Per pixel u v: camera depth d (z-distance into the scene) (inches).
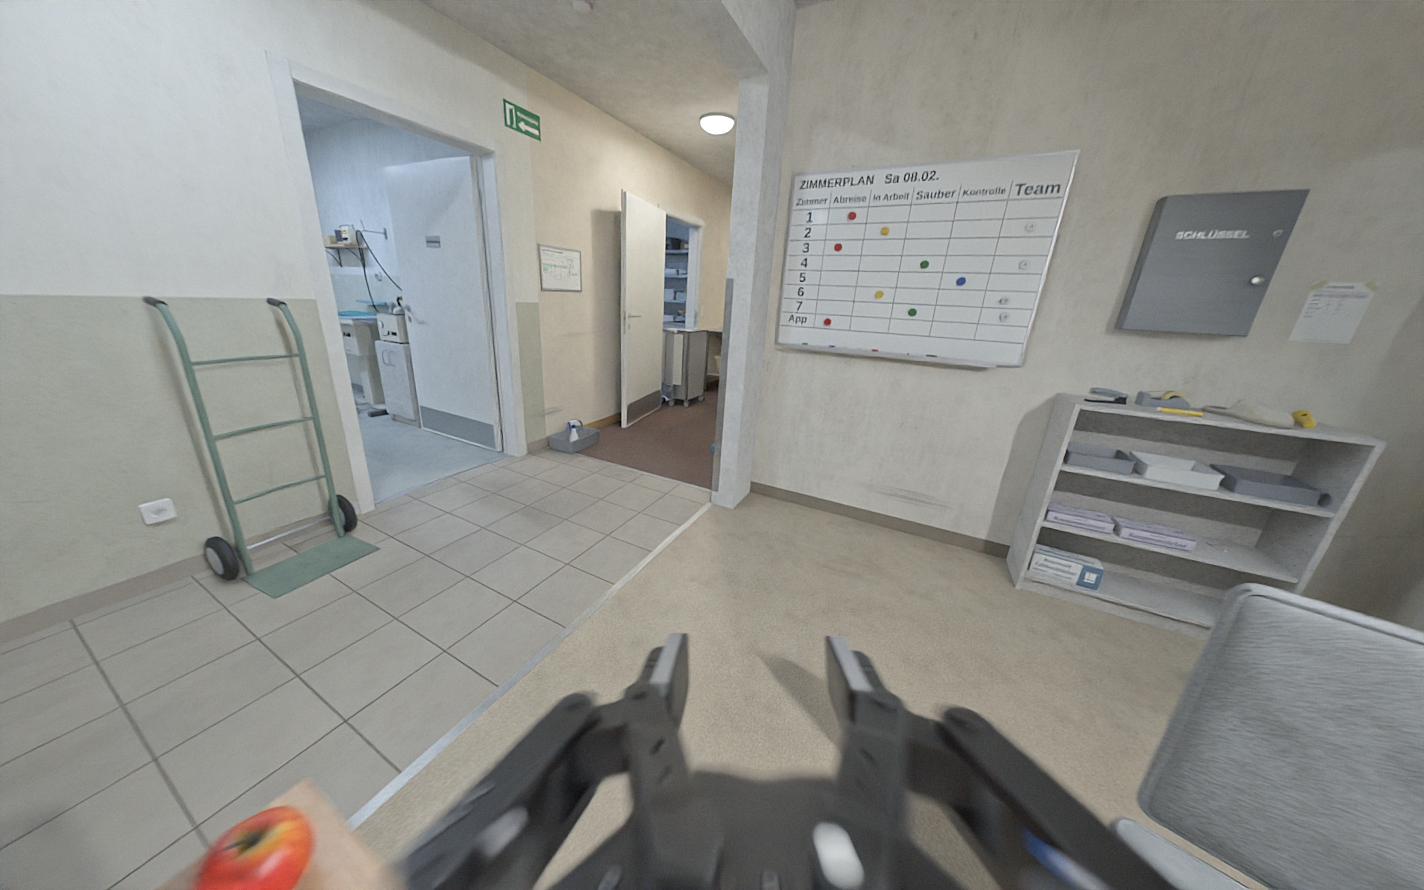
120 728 47.62
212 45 64.01
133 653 56.98
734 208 86.56
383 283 168.15
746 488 110.96
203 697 51.55
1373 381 61.03
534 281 123.42
